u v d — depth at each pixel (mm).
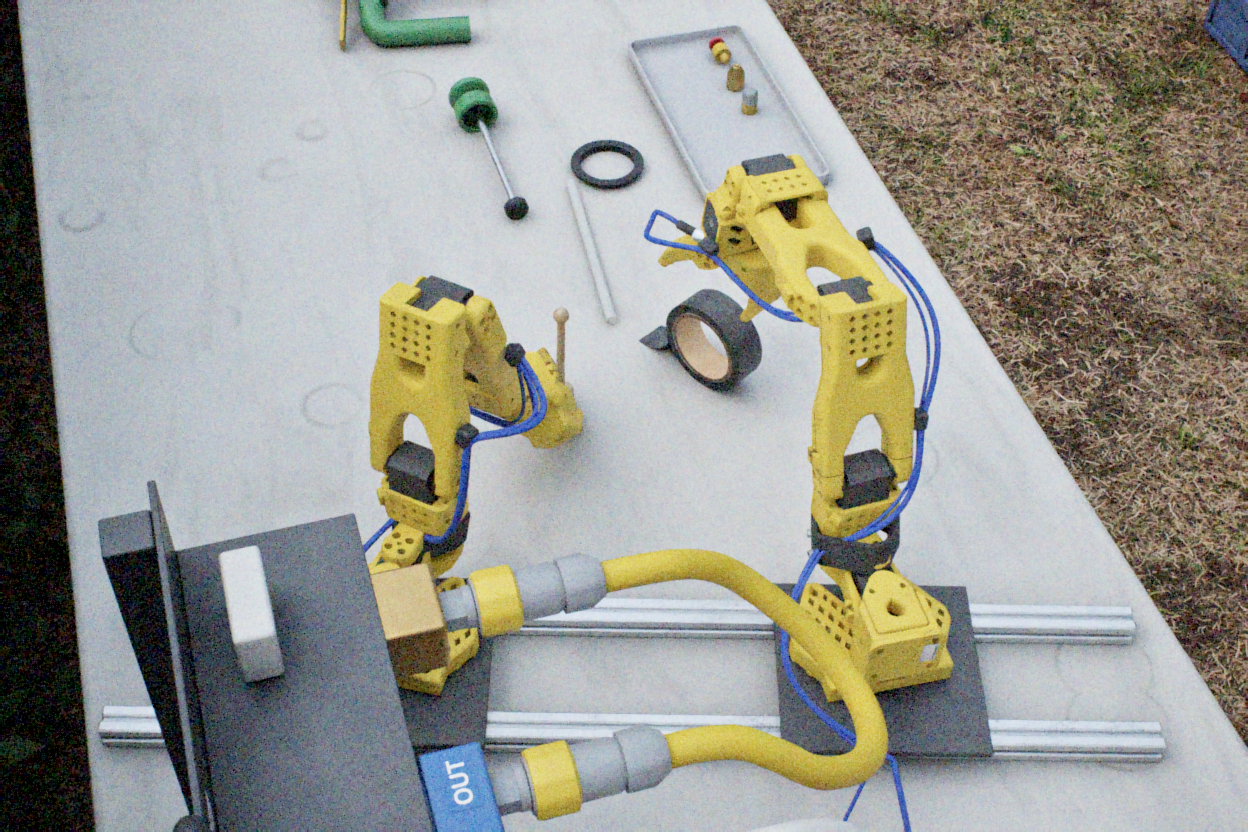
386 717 783
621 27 1683
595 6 1708
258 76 1614
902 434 1058
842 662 941
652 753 784
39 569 1944
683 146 1524
